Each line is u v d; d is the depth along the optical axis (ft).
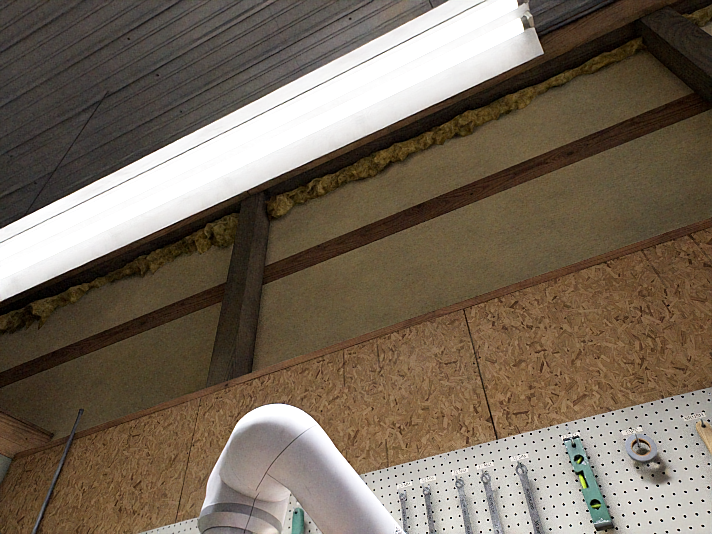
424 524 4.818
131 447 7.430
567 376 5.220
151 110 10.740
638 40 8.800
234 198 10.867
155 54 10.098
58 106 10.767
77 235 6.390
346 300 8.148
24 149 11.347
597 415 4.757
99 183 5.875
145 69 10.233
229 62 10.132
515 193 8.000
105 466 7.417
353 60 5.096
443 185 8.929
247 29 9.774
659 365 4.897
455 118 9.665
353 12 9.552
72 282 12.604
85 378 10.028
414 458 5.382
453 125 9.673
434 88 5.309
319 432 2.160
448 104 9.595
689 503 4.046
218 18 9.687
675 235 5.699
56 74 10.363
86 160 11.442
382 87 5.251
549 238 7.124
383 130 9.908
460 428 5.368
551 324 5.679
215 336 9.056
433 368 5.991
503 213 7.835
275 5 9.531
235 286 8.944
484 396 5.479
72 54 10.161
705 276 5.261
